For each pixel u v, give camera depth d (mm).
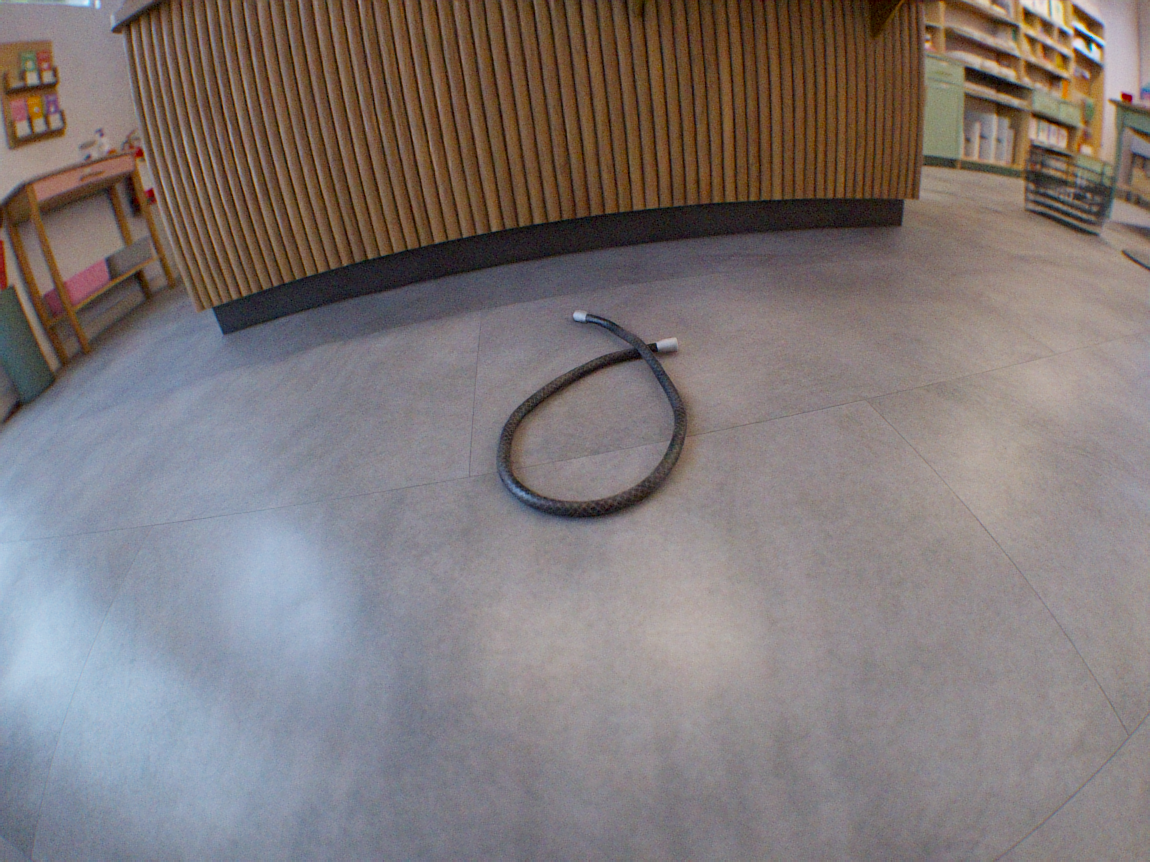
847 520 383
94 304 1601
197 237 865
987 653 249
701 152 971
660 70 857
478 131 882
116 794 183
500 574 386
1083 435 398
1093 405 437
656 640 321
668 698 283
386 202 930
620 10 770
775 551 370
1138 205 2992
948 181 2031
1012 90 2387
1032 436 418
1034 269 871
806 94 909
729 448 483
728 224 1116
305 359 809
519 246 1077
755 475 446
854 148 992
